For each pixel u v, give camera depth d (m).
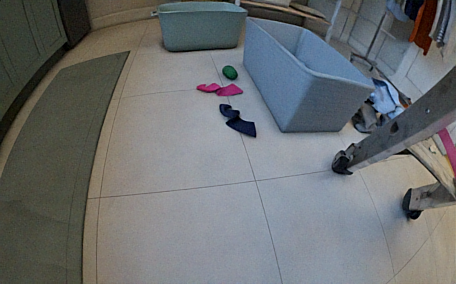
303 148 0.597
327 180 0.532
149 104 0.675
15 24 0.400
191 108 0.669
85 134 0.577
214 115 0.654
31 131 0.586
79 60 0.956
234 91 0.723
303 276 0.380
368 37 1.386
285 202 0.487
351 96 0.471
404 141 0.251
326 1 1.322
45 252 0.354
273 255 0.411
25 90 0.717
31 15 0.496
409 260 0.360
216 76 0.803
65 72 0.860
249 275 0.385
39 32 0.645
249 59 0.779
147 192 0.484
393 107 0.553
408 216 0.458
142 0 1.281
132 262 0.385
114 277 0.360
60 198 0.444
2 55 0.398
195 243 0.421
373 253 0.397
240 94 0.734
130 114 0.643
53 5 0.666
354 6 1.271
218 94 0.719
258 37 0.608
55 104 0.681
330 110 0.531
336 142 0.629
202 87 0.722
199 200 0.481
